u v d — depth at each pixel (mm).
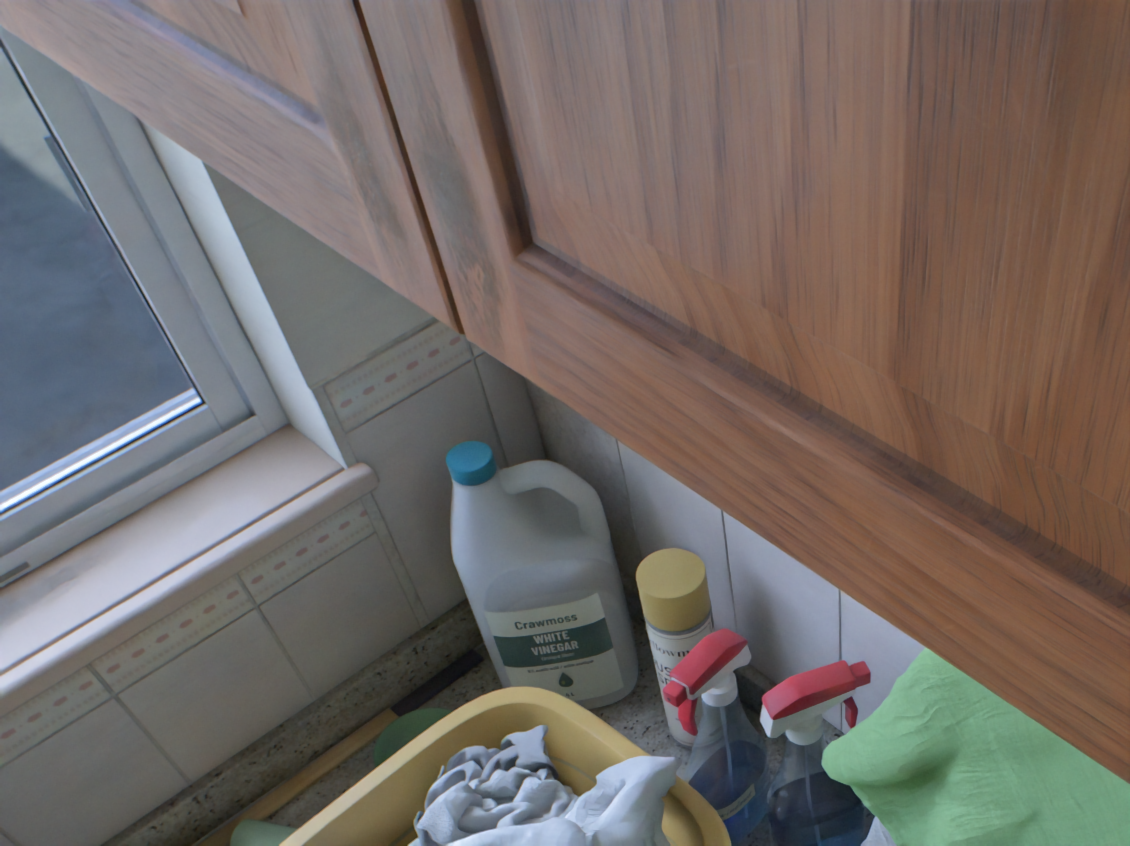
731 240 334
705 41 292
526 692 1095
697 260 351
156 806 1176
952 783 858
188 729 1149
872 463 359
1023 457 308
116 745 1100
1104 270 252
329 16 411
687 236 347
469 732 1091
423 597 1269
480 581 1121
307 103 483
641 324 401
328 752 1277
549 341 449
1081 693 352
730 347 380
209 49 516
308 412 1079
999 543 339
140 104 599
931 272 288
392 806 1068
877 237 293
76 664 1004
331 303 1003
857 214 293
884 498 360
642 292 396
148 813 1175
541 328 447
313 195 518
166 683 1099
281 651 1174
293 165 513
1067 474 299
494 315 468
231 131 538
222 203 892
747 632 1203
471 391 1154
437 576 1266
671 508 1146
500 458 1231
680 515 1142
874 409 346
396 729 1276
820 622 1080
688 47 297
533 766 1056
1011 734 788
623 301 405
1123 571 316
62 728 1050
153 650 1068
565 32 328
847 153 282
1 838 1070
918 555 366
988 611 359
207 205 916
